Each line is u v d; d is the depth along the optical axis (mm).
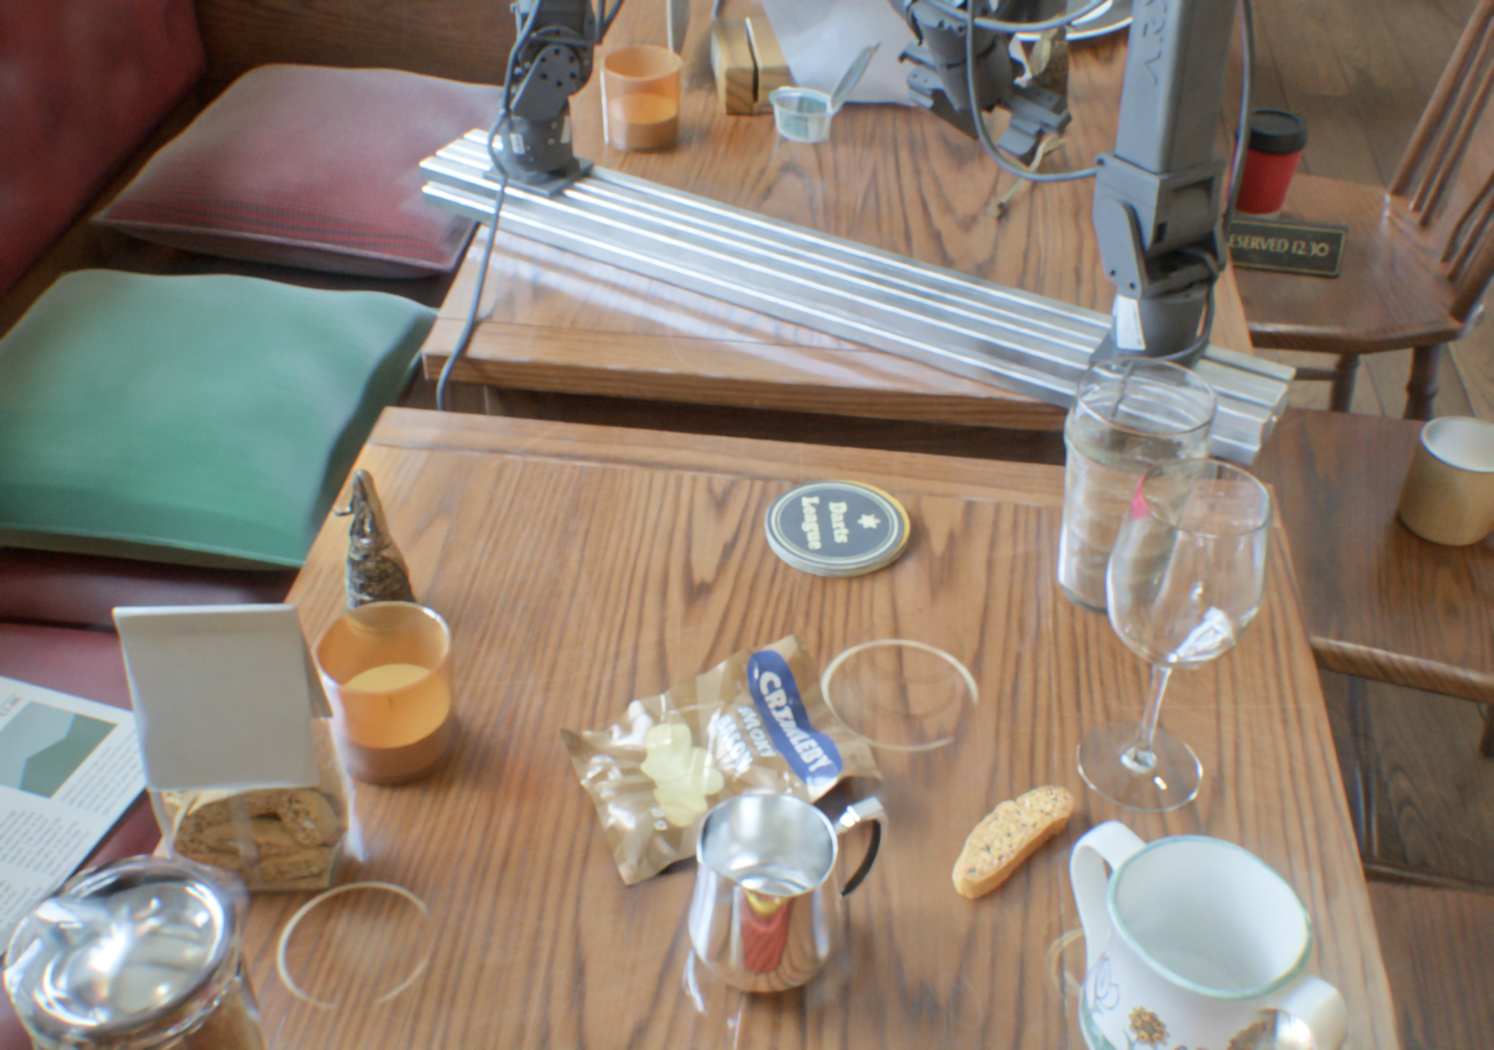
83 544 1455
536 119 1352
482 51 2120
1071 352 1220
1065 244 1430
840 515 1113
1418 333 1903
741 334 1306
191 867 700
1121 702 993
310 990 823
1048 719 981
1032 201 1490
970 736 968
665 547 1097
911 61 1419
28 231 1744
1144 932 831
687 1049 801
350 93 1984
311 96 1975
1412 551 1580
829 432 1362
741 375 1261
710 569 1081
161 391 1492
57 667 1395
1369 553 1577
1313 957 853
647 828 880
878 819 828
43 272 1858
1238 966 824
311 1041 801
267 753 810
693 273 1346
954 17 1265
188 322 1580
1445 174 2043
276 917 857
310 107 1951
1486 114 1961
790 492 1132
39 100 1748
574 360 1271
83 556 1507
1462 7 3819
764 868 869
